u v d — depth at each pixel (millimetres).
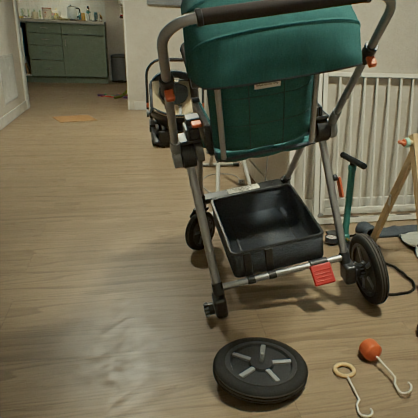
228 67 1017
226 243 1597
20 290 1692
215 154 1422
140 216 2396
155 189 2803
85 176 2982
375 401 1253
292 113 1362
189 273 1862
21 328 1484
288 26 1018
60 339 1441
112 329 1499
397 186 1947
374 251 1582
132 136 4111
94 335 1466
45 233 2156
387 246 2181
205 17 934
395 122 2446
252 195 1871
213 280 1558
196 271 1880
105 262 1918
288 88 1296
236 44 1007
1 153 3409
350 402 1245
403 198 2599
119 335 1472
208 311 1556
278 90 1292
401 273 1935
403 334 1540
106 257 1960
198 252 2040
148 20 5150
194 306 1643
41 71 7334
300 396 1258
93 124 4527
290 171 1922
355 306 1687
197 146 1499
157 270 1874
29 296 1658
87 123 4560
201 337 1480
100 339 1449
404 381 1330
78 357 1367
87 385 1263
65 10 7631
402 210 2624
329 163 1610
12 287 1709
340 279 1868
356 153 2453
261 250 1566
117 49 8007
